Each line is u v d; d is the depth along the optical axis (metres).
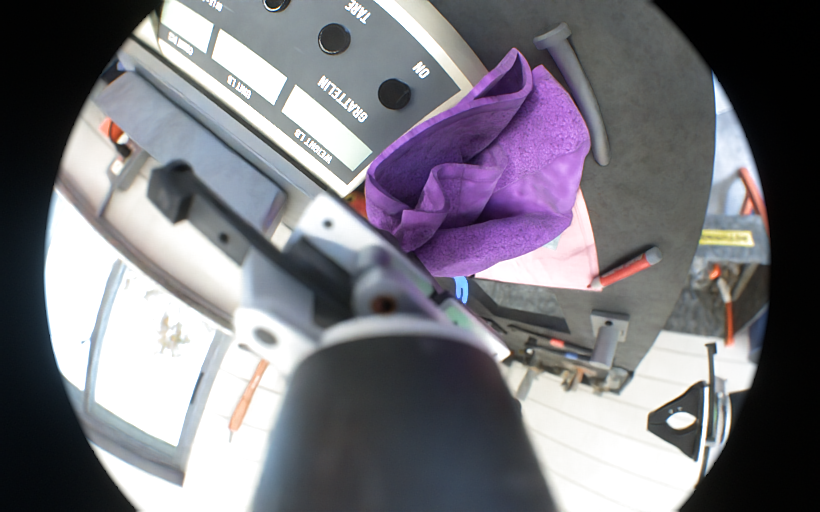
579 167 0.099
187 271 0.382
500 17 0.067
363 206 0.333
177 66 0.071
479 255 0.143
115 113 0.052
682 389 0.427
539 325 0.517
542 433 0.860
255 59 0.079
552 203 0.132
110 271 0.267
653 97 0.052
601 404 0.725
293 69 0.087
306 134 0.126
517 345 0.897
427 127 0.090
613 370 0.460
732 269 0.270
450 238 0.136
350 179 0.154
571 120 0.087
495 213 0.172
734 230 0.214
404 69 0.086
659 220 0.107
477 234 0.136
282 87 0.097
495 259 0.148
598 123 0.084
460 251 0.140
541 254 0.253
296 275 0.050
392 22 0.065
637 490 0.323
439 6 0.073
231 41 0.065
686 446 0.065
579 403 0.817
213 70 0.079
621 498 0.352
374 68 0.087
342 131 0.122
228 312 0.448
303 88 0.098
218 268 0.431
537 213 0.151
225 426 0.416
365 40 0.074
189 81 0.084
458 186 0.140
